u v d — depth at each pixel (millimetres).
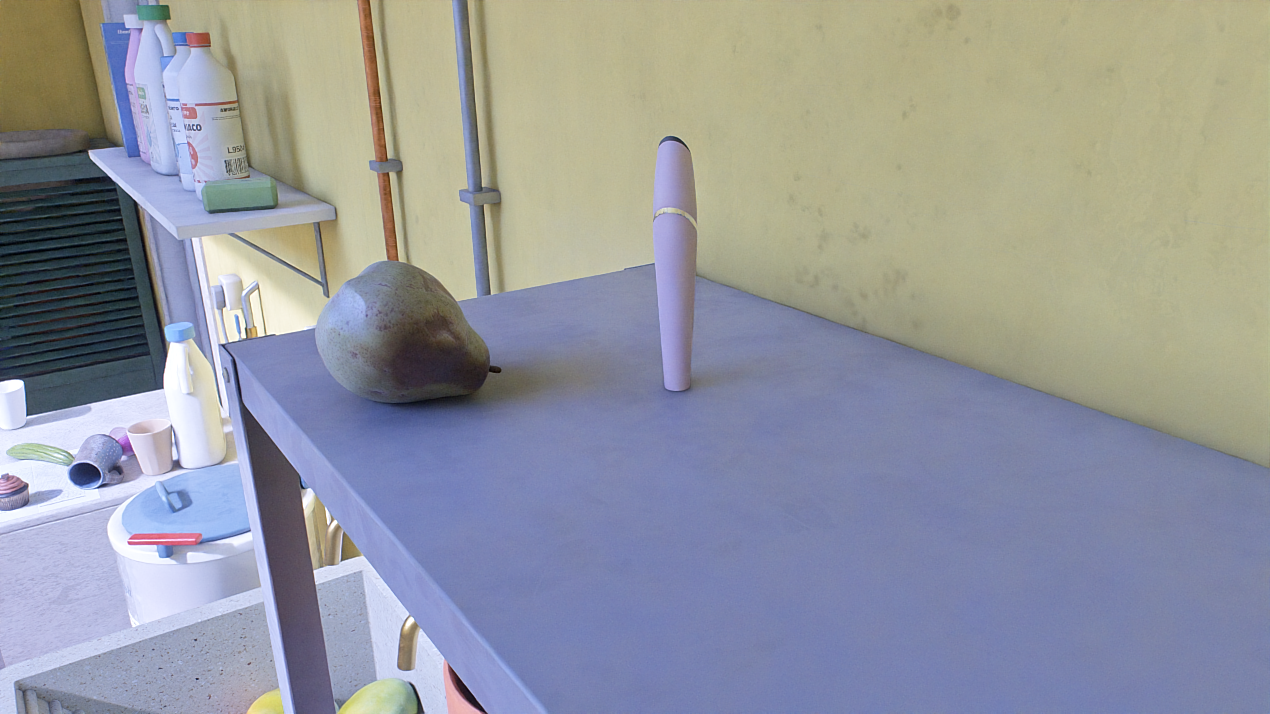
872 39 570
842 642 310
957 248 551
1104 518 379
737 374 536
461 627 329
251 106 1841
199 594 1686
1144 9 438
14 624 1927
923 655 303
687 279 492
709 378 531
